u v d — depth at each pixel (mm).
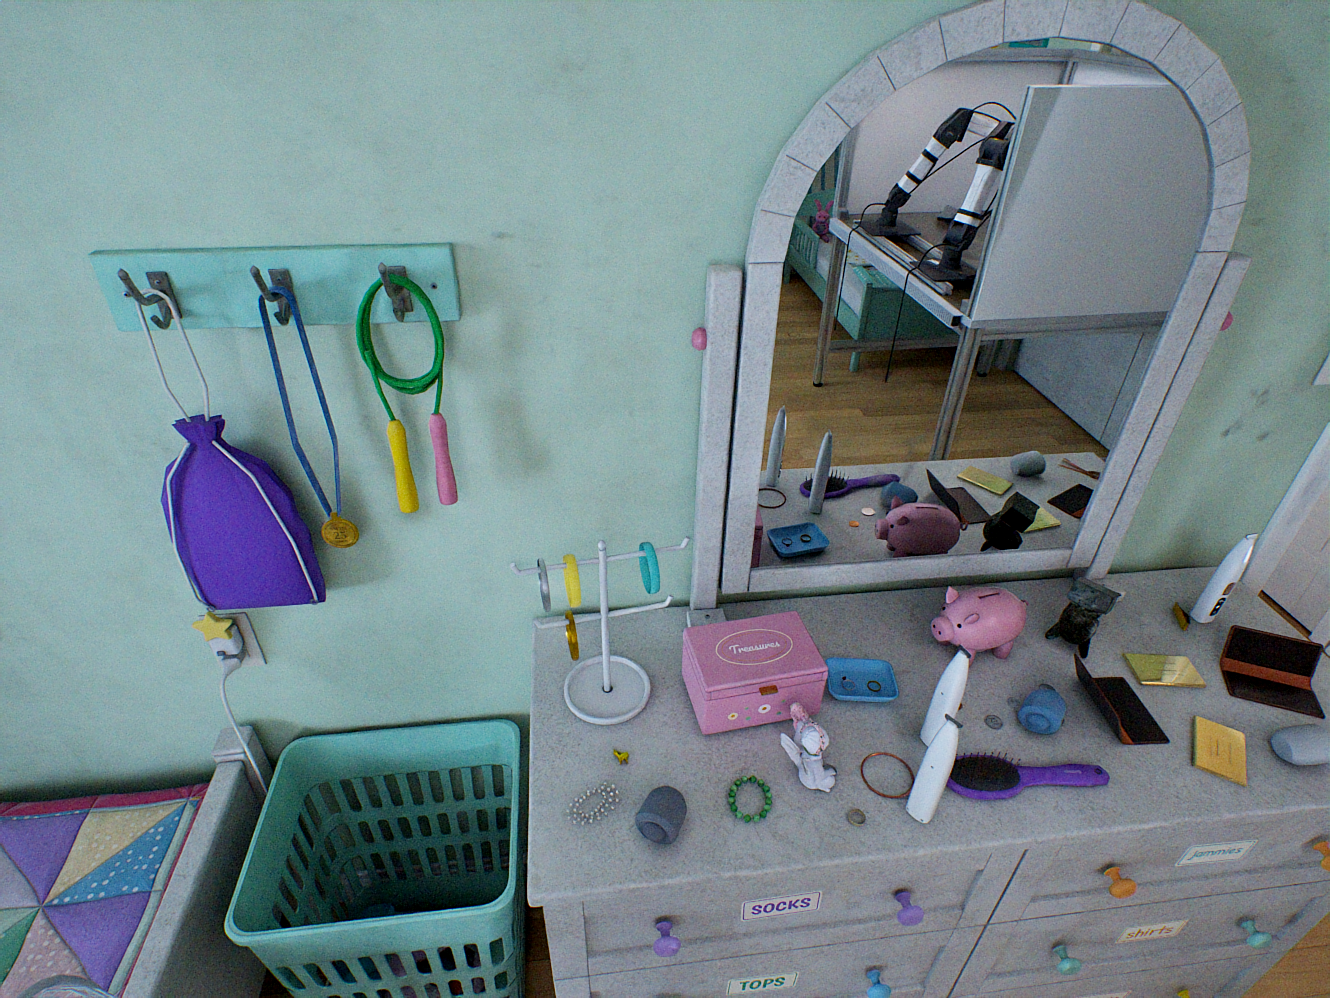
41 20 720
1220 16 847
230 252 843
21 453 965
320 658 1229
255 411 972
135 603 1121
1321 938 1590
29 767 1288
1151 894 1052
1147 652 1163
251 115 785
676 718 1046
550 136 832
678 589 1241
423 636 1230
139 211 823
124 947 1062
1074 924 1077
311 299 883
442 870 1534
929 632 1191
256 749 1279
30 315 871
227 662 1159
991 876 962
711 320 922
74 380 920
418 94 793
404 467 945
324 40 756
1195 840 976
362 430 1006
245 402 963
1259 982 1518
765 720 1029
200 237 846
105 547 1060
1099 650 1165
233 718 1160
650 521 1154
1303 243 1022
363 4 744
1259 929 1193
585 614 1214
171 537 1003
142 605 1124
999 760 984
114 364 915
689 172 871
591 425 1045
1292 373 1145
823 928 989
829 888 943
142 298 806
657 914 927
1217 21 850
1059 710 1012
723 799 944
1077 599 1131
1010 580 1327
